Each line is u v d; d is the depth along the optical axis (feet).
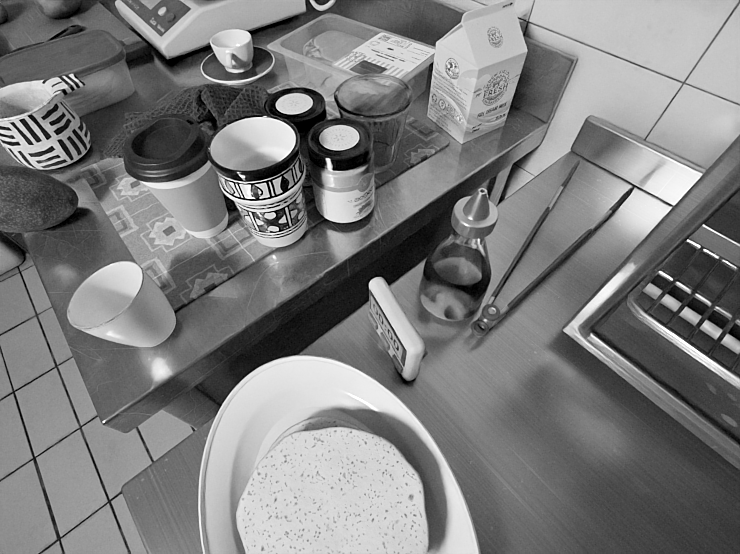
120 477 3.437
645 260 0.776
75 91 1.767
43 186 1.323
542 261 1.324
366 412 0.990
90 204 1.514
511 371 1.100
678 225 0.689
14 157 1.549
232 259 1.333
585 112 1.657
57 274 1.320
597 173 1.579
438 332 1.174
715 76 1.267
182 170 1.086
